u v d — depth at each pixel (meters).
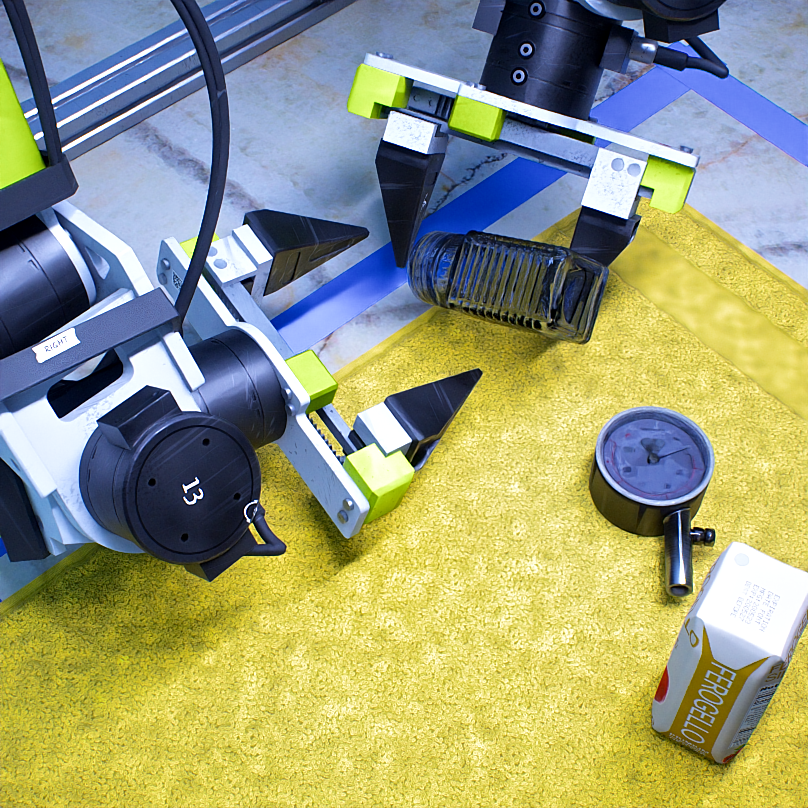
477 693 0.618
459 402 0.637
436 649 0.630
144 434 0.511
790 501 0.679
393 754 0.601
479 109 0.646
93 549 0.657
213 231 0.563
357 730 0.607
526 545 0.662
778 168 0.818
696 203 0.801
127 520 0.508
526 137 0.656
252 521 0.588
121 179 0.804
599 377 0.721
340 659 0.626
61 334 0.523
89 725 0.606
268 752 0.600
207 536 0.527
